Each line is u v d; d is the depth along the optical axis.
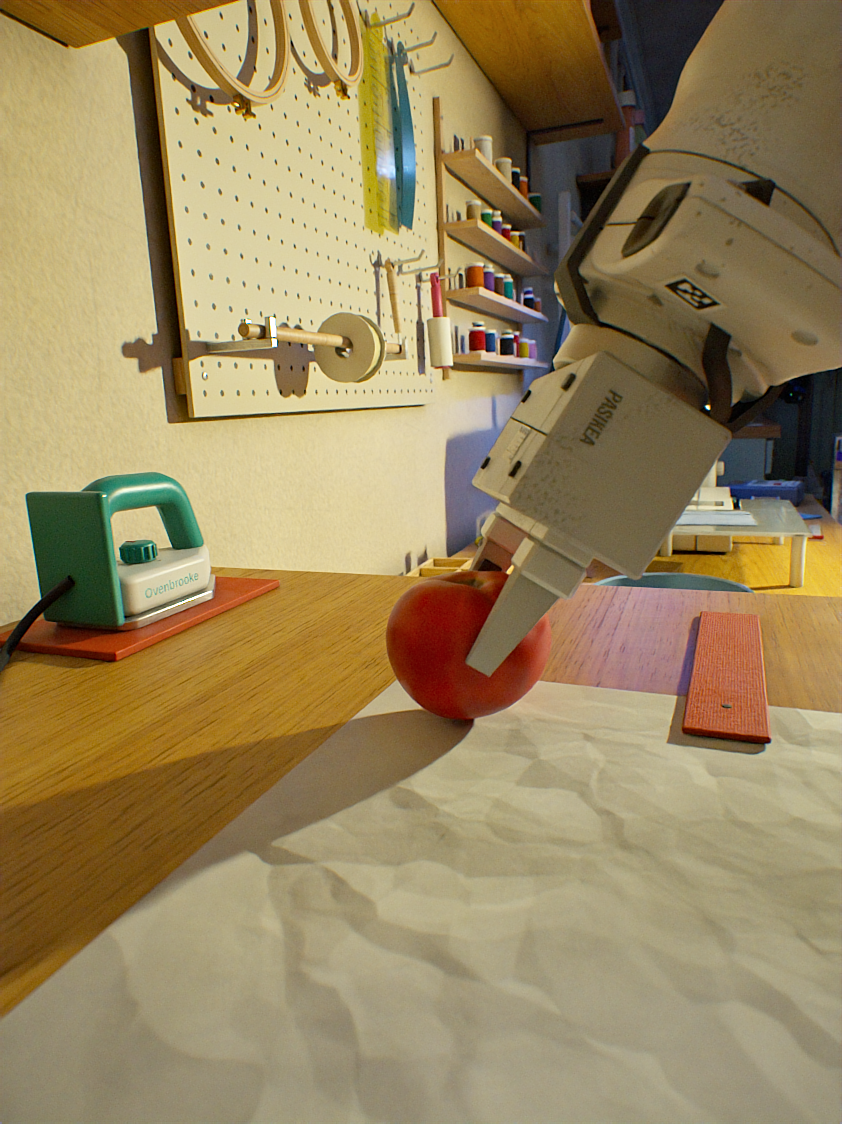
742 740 0.263
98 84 0.540
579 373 0.234
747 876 0.190
